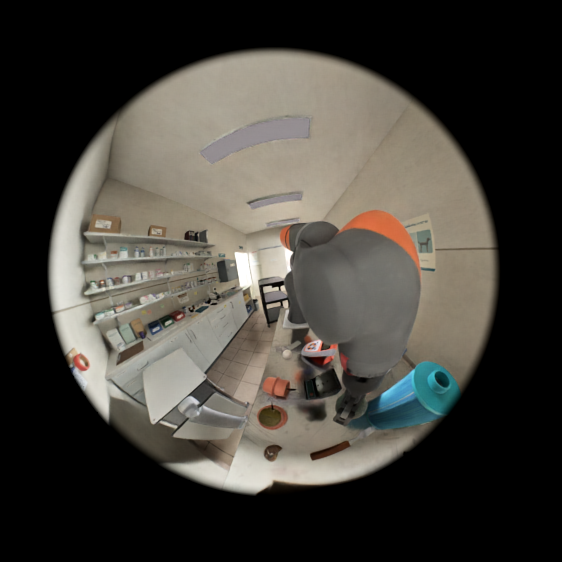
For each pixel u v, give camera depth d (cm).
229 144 30.8
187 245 122.4
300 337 55.3
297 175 102.8
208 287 173.0
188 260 128.1
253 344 142.7
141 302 32.5
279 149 51.3
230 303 171.3
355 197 103.1
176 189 57.7
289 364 34.6
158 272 64.3
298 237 23.7
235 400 24.5
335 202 178.8
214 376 61.7
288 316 79.2
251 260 403.0
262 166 80.3
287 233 33.4
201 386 15.8
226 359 100.6
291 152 55.8
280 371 30.6
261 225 327.8
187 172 43.6
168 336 40.8
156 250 58.3
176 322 68.3
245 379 67.7
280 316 89.2
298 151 53.1
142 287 40.6
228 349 125.3
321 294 5.2
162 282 73.9
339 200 159.8
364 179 58.3
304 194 160.1
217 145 26.7
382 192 42.3
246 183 112.3
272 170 90.8
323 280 5.1
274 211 235.5
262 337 162.4
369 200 74.1
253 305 278.1
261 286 179.6
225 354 111.7
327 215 257.3
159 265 70.4
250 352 122.1
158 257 58.4
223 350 118.2
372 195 62.7
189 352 56.5
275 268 384.4
